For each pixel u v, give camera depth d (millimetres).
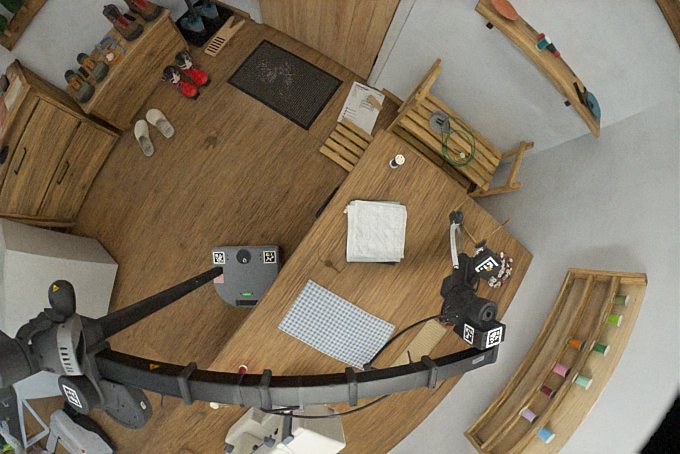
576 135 737
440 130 1222
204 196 1498
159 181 1505
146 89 1465
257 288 1281
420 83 1210
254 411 627
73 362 167
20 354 110
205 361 1362
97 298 1196
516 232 917
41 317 171
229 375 341
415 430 641
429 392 670
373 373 342
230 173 1518
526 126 964
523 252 737
